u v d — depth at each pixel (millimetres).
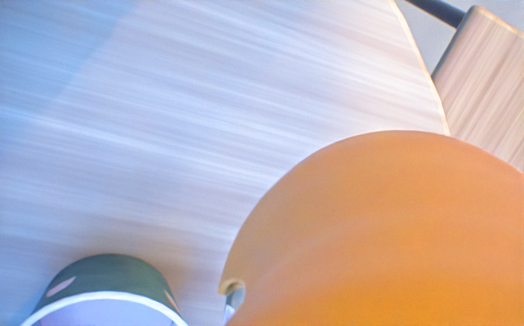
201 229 286
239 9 250
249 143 275
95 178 262
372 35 271
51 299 242
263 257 83
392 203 73
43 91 242
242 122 270
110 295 234
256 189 286
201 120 265
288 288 55
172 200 276
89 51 241
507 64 617
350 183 86
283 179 110
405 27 274
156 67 250
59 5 231
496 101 631
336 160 101
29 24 231
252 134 274
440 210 68
